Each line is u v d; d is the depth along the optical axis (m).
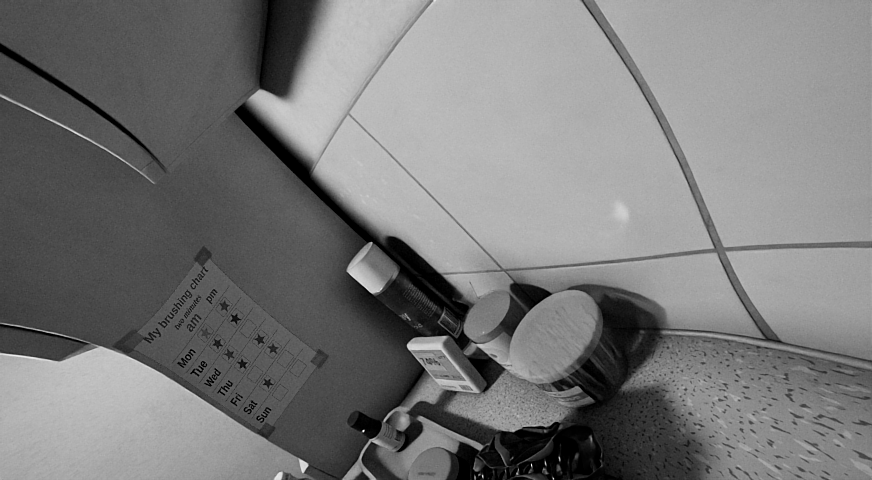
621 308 0.255
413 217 0.352
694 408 0.181
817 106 0.096
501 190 0.237
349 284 0.453
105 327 0.296
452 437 0.308
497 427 0.304
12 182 0.287
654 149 0.136
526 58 0.144
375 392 0.448
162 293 0.325
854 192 0.109
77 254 0.294
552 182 0.201
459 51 0.163
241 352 0.367
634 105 0.127
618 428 0.207
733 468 0.159
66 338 0.288
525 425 0.281
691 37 0.096
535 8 0.119
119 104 0.172
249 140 0.403
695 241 0.156
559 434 0.196
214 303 0.359
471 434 0.320
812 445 0.154
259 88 0.334
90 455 0.574
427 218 0.336
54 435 0.561
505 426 0.298
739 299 0.166
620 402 0.223
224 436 0.667
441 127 0.221
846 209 0.113
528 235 0.259
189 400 0.643
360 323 0.453
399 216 0.370
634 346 0.253
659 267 0.191
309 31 0.220
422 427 0.372
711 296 0.177
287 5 0.207
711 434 0.169
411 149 0.260
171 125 0.225
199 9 0.166
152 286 0.320
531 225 0.247
